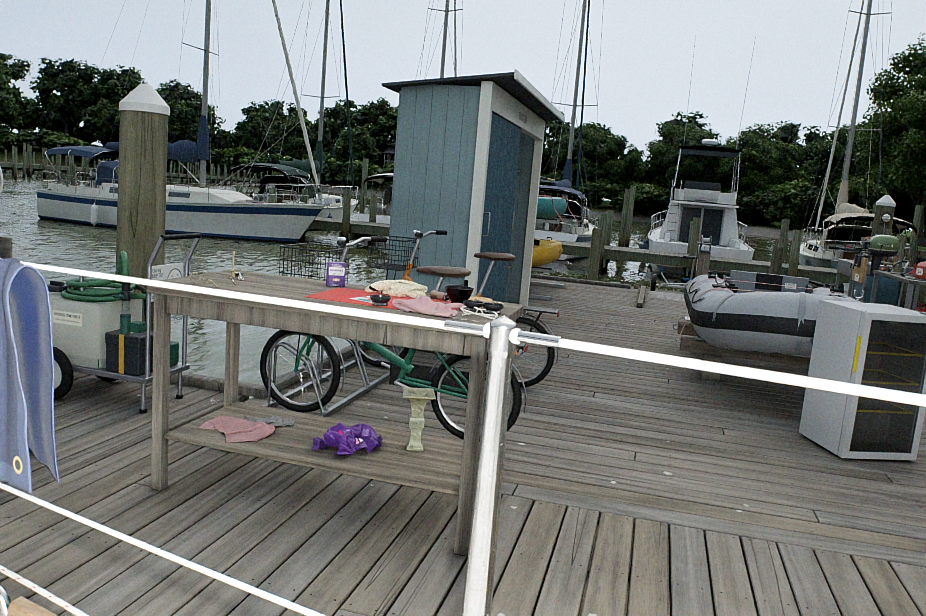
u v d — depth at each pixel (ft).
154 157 14.951
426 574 8.252
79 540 8.255
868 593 8.563
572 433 13.776
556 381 17.630
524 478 11.361
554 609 7.750
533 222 26.974
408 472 9.142
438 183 18.986
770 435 14.646
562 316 27.556
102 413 12.591
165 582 7.587
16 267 2.729
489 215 19.125
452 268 12.395
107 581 7.512
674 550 9.335
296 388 14.800
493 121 18.980
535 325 16.374
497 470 1.859
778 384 19.256
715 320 16.943
